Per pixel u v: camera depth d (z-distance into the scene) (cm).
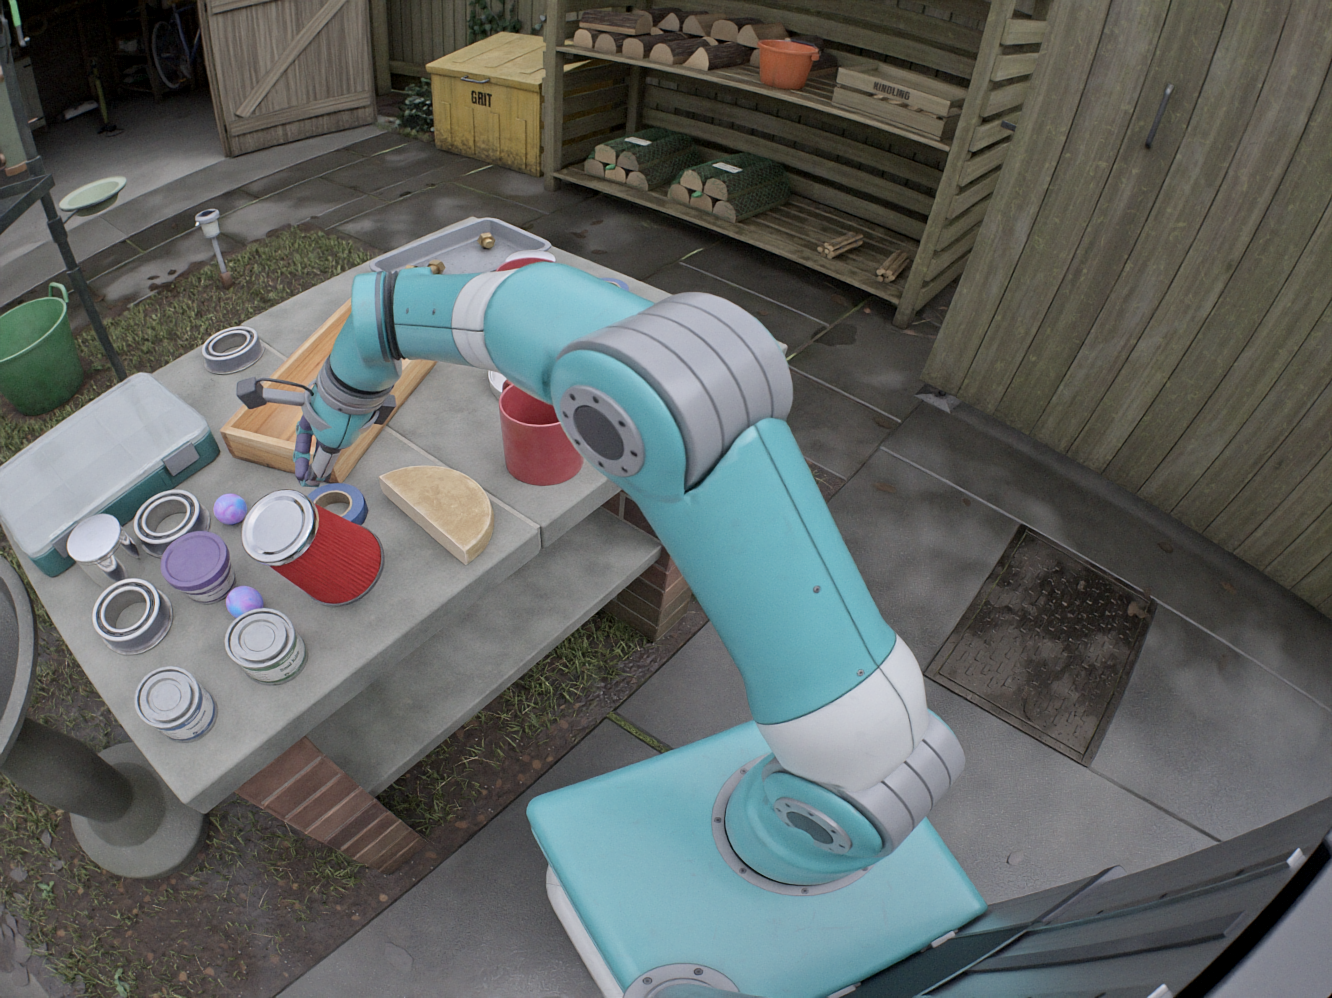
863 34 219.5
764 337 33.0
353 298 47.8
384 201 288.7
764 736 40.4
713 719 143.5
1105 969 22.8
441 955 105.9
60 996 81.6
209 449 76.4
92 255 261.3
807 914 51.1
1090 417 182.8
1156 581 172.7
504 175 308.3
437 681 106.3
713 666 151.8
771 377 33.0
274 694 59.8
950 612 163.8
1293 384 134.6
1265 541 163.2
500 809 127.5
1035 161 146.3
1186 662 155.1
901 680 37.5
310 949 102.9
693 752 61.2
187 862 109.4
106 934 95.1
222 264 230.2
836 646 35.9
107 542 61.4
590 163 282.3
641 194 275.4
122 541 63.0
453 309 39.8
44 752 83.2
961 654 156.2
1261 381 140.7
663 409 30.3
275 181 306.3
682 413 30.3
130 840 103.5
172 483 73.9
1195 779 132.4
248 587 63.9
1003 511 186.7
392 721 101.0
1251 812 124.7
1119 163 132.8
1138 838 123.5
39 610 143.6
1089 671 153.5
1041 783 134.1
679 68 220.1
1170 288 144.3
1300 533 153.6
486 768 133.0
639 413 30.8
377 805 93.1
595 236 269.7
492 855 120.8
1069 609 165.7
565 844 54.7
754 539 33.8
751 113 272.9
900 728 37.5
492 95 286.6
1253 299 130.4
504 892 115.9
